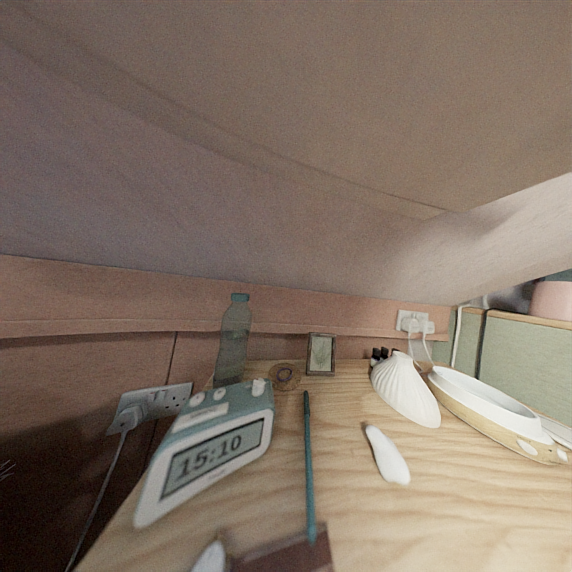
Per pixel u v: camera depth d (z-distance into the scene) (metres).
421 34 0.097
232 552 0.144
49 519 0.386
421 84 0.112
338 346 0.540
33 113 0.172
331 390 0.319
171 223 0.247
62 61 0.145
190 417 0.169
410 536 0.171
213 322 0.364
